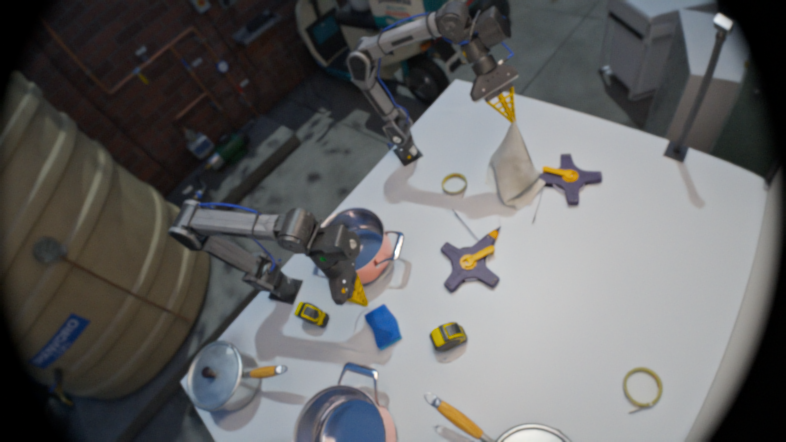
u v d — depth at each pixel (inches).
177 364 74.26
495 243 37.38
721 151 42.97
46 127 53.27
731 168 33.27
